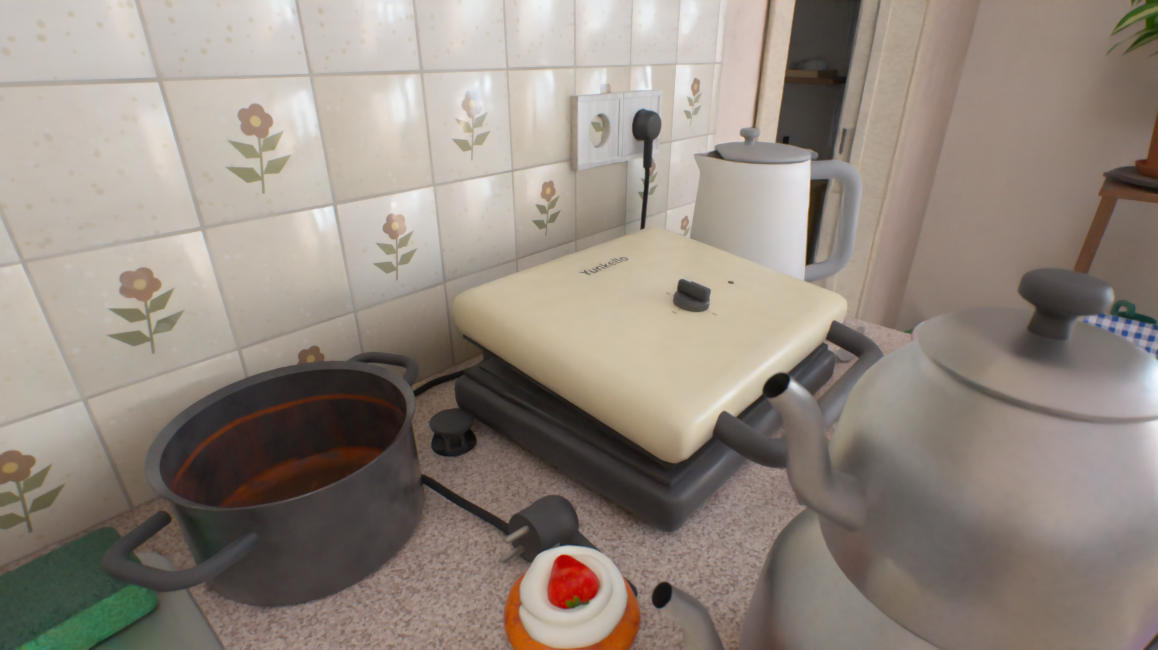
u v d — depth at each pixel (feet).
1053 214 6.453
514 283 1.697
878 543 0.709
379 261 1.786
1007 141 6.509
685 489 1.343
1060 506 0.584
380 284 1.813
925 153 6.421
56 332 1.260
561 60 2.095
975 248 7.049
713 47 2.774
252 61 1.381
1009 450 0.611
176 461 1.290
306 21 1.442
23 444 1.272
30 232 1.179
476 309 1.575
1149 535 0.575
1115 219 6.129
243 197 1.453
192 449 1.350
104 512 1.428
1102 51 5.784
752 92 3.214
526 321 1.516
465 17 1.761
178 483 1.286
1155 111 5.679
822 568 0.849
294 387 1.530
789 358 1.567
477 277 2.099
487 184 2.009
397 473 1.290
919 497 0.657
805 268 2.476
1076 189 6.256
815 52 7.505
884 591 0.719
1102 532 0.575
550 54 2.049
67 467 1.344
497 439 1.753
